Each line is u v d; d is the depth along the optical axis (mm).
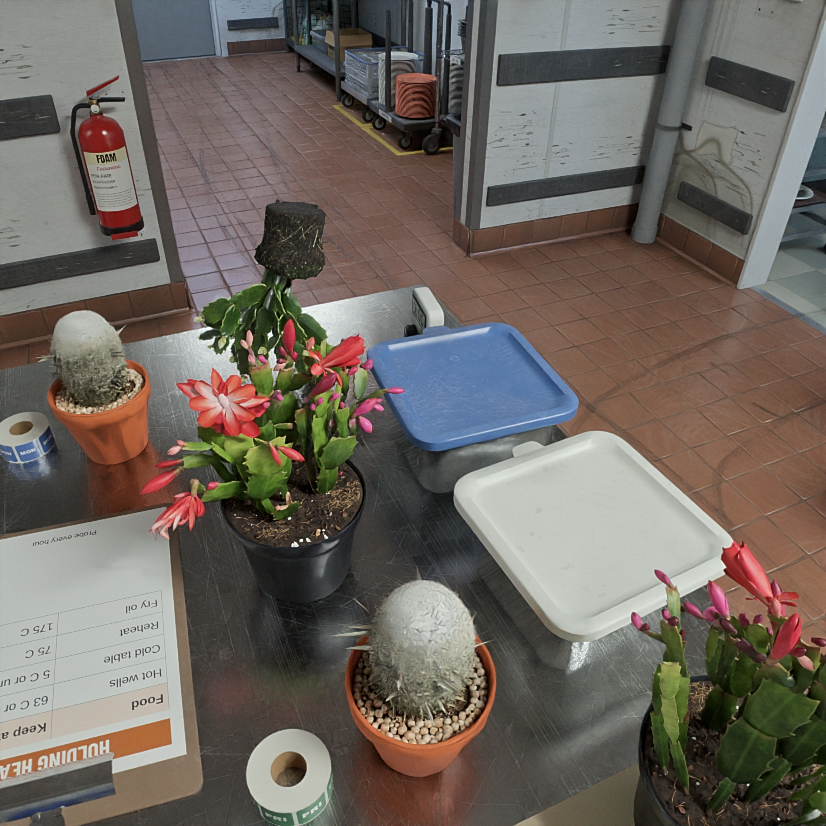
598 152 3212
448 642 431
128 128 2343
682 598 656
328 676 588
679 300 2968
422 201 3781
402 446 823
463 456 811
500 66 2744
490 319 2805
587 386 2457
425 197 3827
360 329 1026
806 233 3202
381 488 767
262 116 5044
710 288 3061
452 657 435
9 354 2555
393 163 4266
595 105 3055
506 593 659
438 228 3498
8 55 2072
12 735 532
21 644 597
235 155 4345
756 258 2981
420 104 4305
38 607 628
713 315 2873
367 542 706
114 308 2687
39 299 2554
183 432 836
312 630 623
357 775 522
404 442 829
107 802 497
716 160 3000
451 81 4338
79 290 2599
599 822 496
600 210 3411
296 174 4083
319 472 642
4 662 583
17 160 2255
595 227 3461
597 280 3092
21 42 2066
